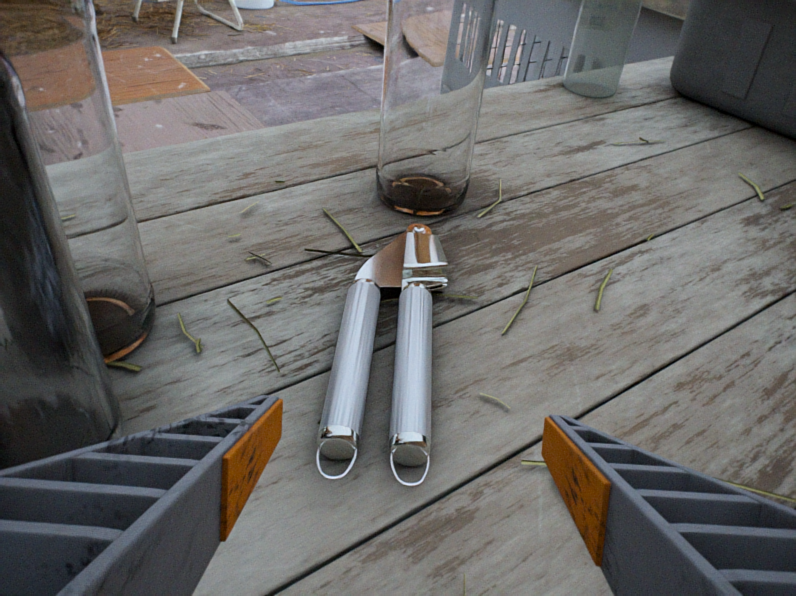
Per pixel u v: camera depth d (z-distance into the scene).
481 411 0.323
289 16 3.681
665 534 0.077
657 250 0.463
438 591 0.247
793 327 0.403
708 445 0.318
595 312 0.397
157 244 0.415
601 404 0.340
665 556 0.077
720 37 0.666
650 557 0.081
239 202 0.465
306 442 0.298
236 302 0.375
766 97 0.656
